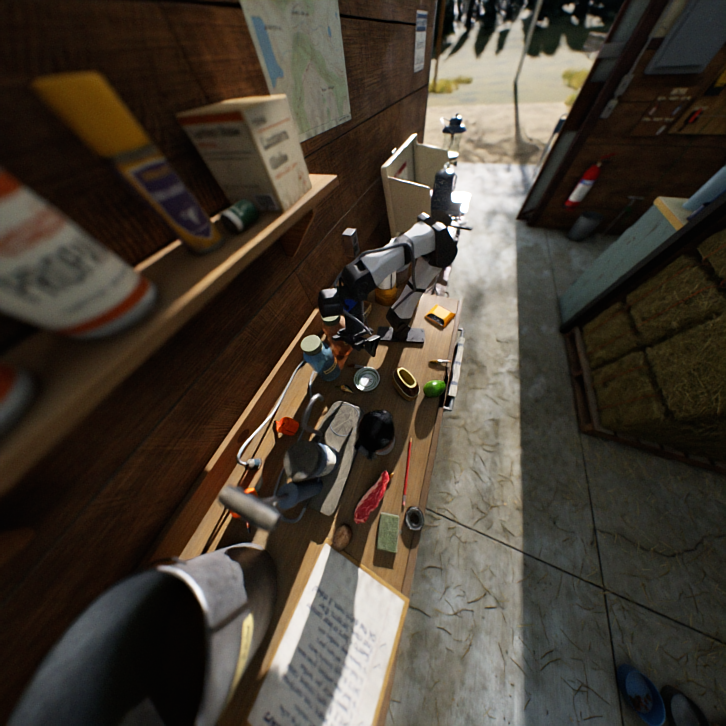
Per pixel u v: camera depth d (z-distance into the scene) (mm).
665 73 1504
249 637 329
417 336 779
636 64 1546
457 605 964
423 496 515
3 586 264
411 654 896
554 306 1926
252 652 347
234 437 553
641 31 1446
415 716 811
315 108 540
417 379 692
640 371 1080
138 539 410
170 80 286
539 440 1318
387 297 848
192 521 495
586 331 1537
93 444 313
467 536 1094
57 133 219
